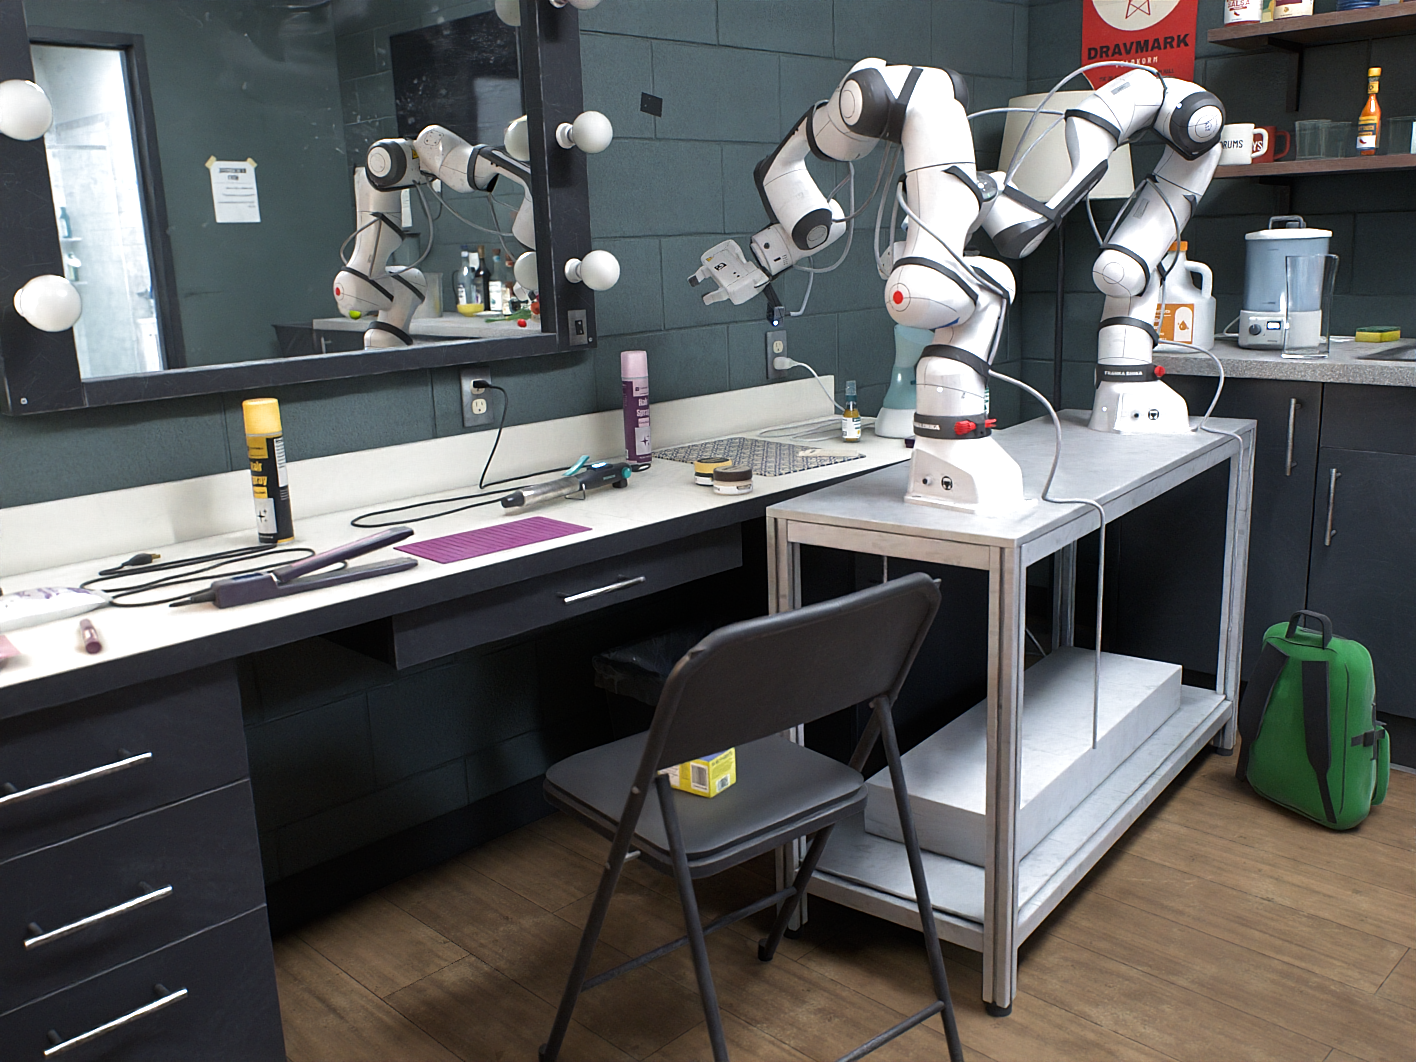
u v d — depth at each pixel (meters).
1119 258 2.511
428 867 2.518
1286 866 2.402
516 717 2.631
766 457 2.612
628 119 2.623
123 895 1.552
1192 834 2.540
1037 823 2.198
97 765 1.507
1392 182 3.044
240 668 2.178
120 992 1.566
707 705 1.506
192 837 1.605
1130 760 2.543
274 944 2.261
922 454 2.029
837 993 2.055
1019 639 1.844
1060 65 3.583
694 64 2.733
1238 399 2.827
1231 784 2.756
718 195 2.839
